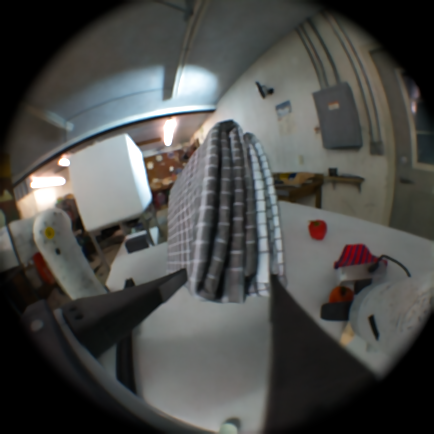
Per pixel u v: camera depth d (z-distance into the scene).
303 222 0.638
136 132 3.071
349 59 0.377
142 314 0.055
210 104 2.677
